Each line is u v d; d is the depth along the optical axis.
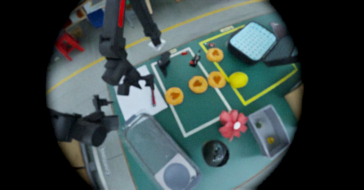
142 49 1.714
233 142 0.475
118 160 1.159
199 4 2.015
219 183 0.419
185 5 2.040
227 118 0.439
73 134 0.263
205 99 0.562
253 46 0.635
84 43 1.963
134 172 0.468
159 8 2.084
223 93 0.563
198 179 0.251
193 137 0.502
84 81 1.615
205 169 0.447
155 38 0.649
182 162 0.274
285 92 0.526
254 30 0.683
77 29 2.009
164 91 0.600
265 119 0.491
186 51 0.671
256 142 0.461
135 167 0.476
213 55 0.630
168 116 0.549
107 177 1.094
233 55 0.641
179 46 0.705
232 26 0.730
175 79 0.621
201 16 1.871
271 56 0.498
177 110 0.555
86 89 1.555
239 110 0.524
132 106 0.585
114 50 0.328
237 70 0.603
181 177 0.263
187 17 1.893
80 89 1.568
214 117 0.525
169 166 0.273
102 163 1.155
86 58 1.797
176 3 2.095
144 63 0.684
